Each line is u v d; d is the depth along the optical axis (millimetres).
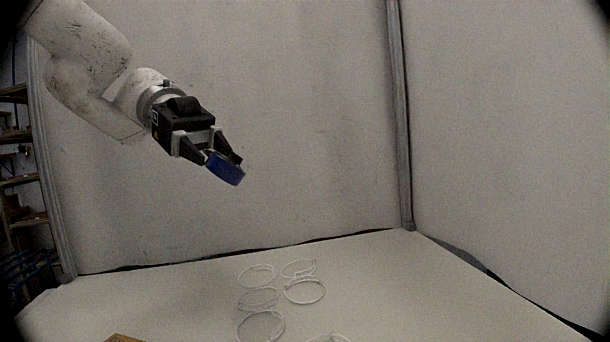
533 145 344
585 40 258
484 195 465
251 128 621
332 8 629
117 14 548
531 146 347
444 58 522
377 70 653
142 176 600
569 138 297
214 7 577
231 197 650
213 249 660
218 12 579
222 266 595
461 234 549
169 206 621
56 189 566
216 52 593
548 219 334
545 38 303
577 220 297
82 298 491
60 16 294
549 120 318
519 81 351
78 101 349
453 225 567
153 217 616
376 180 696
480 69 433
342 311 409
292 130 650
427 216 632
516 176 379
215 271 575
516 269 391
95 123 377
